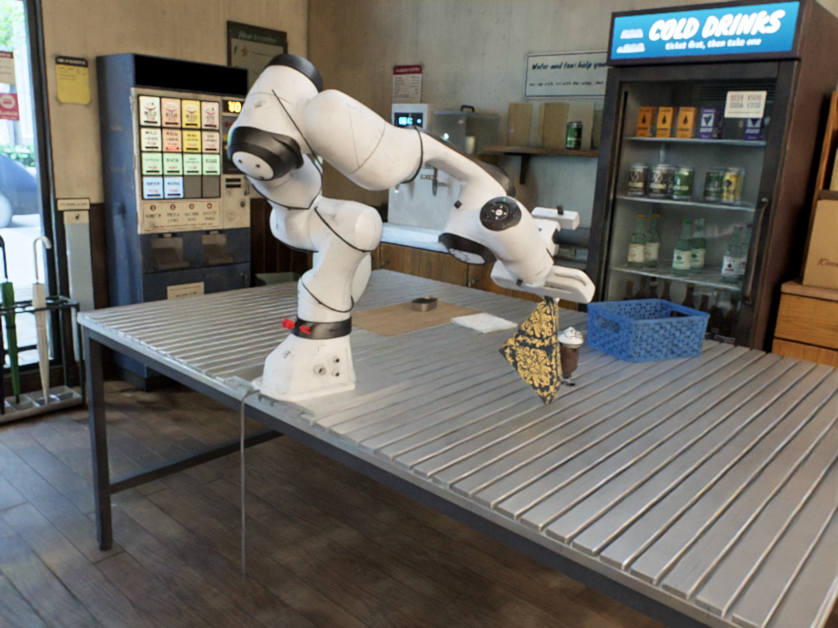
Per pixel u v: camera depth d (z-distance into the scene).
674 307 1.939
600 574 0.924
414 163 1.127
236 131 1.056
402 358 1.691
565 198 3.169
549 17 3.094
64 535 2.197
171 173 3.275
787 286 2.206
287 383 1.364
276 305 2.162
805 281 2.214
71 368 3.478
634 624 1.915
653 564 0.888
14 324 3.057
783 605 0.838
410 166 1.120
